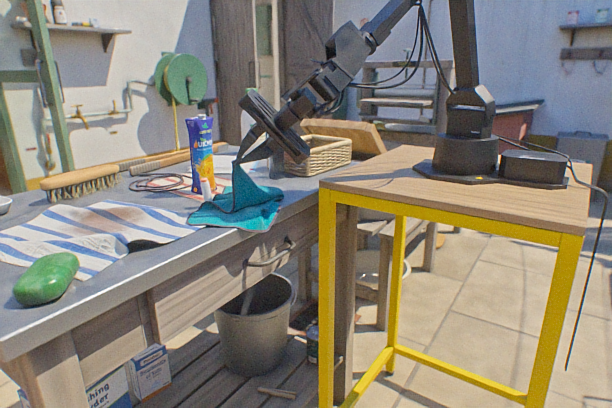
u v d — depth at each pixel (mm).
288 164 1000
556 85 3484
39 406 486
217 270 680
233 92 3341
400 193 746
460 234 2648
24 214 745
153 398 1104
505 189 763
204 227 675
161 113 3034
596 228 2719
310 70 4086
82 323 512
